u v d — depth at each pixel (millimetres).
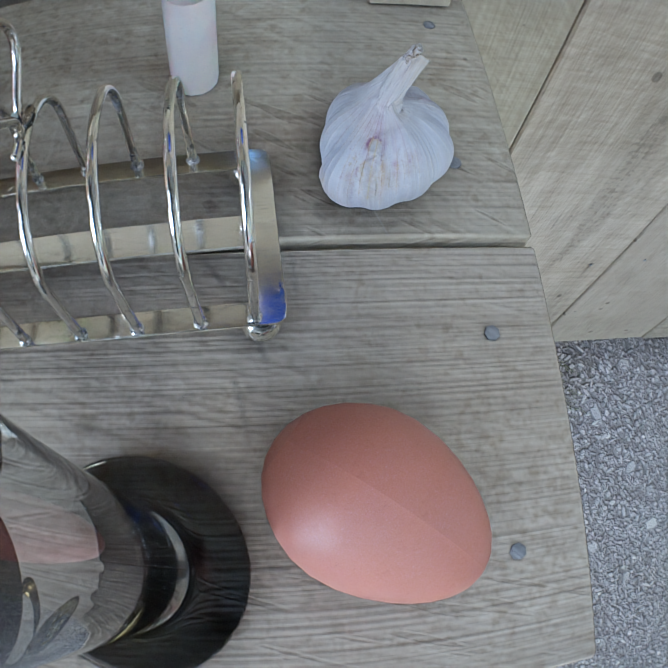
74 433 227
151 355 241
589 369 1184
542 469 240
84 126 277
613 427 1144
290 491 179
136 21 307
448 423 243
